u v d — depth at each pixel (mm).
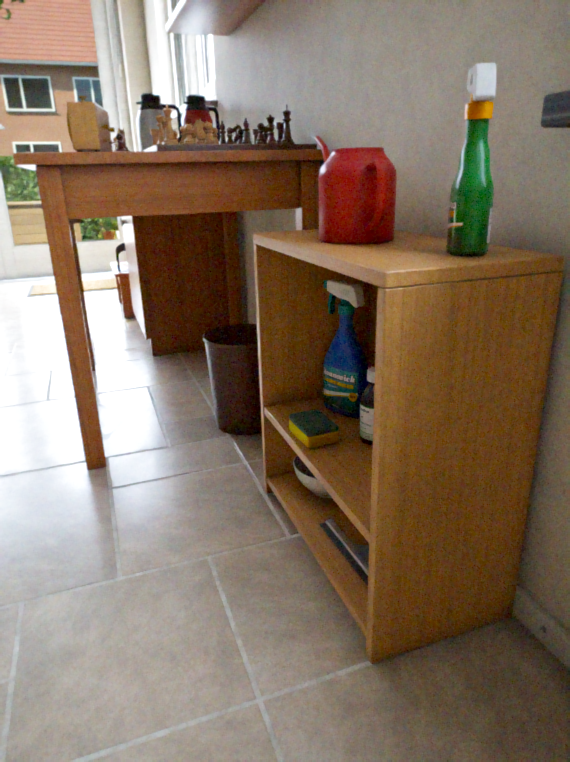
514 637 856
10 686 797
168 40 3333
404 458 710
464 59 841
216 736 717
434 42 902
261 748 700
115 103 3970
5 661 837
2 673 817
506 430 756
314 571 1010
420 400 689
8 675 813
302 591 962
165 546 1090
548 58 697
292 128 1523
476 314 676
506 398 737
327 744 703
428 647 842
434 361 677
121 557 1061
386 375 659
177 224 2130
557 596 814
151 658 836
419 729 719
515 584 870
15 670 823
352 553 970
